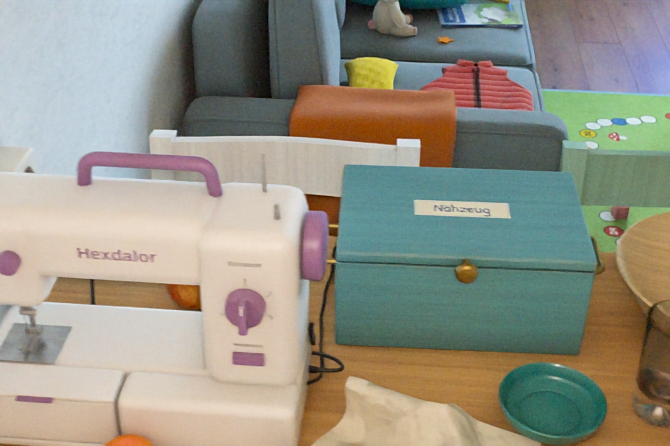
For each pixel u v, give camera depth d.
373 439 1.113
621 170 1.468
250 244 0.966
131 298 1.329
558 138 2.060
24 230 0.989
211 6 2.151
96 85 1.613
